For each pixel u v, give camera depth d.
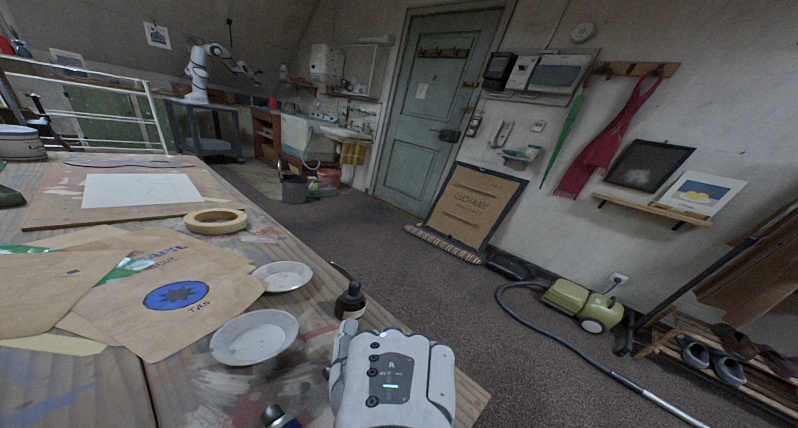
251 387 0.252
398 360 0.170
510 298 1.526
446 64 1.905
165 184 0.647
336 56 2.464
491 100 1.758
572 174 1.534
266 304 0.354
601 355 1.225
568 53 1.406
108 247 0.398
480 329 1.235
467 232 2.044
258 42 2.852
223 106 2.705
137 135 2.650
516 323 1.326
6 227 0.400
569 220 1.642
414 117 2.219
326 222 2.029
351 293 0.332
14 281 0.309
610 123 1.361
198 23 2.476
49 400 0.213
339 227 1.989
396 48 2.149
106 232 0.433
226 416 0.226
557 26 1.416
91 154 0.753
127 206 0.514
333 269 0.458
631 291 1.526
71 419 0.205
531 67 1.481
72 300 0.298
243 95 3.103
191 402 0.231
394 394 0.143
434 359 0.175
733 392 1.074
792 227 0.946
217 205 0.593
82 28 2.234
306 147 2.643
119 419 0.210
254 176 2.758
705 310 1.337
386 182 2.693
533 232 1.813
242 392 0.246
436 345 0.190
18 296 0.292
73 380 0.230
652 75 1.223
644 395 1.040
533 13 1.474
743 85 1.073
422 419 0.130
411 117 2.240
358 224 2.108
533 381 1.019
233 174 2.696
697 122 1.182
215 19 2.486
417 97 2.149
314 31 2.778
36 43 2.241
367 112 2.527
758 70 1.040
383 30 2.185
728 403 1.099
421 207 2.448
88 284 0.324
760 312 0.893
